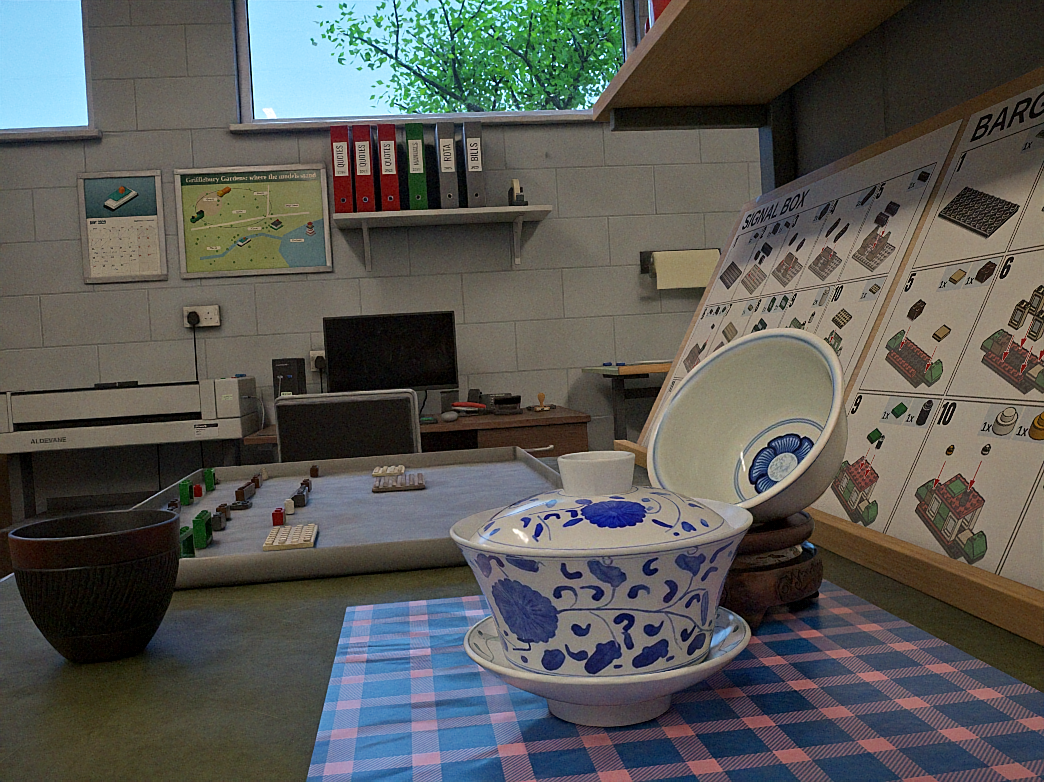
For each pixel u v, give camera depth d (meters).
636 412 4.279
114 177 3.951
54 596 0.376
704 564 0.276
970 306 0.528
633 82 0.923
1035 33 0.636
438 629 0.414
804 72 0.919
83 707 0.341
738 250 1.015
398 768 0.274
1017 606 0.359
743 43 0.819
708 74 0.909
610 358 4.256
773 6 0.730
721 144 4.288
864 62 0.873
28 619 0.473
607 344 4.252
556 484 0.795
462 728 0.301
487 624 0.333
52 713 0.337
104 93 3.944
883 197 0.709
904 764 0.256
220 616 0.460
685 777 0.258
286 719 0.320
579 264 4.224
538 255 4.199
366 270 4.101
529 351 4.208
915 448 0.519
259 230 4.039
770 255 0.905
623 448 1.019
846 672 0.330
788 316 0.791
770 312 0.836
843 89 0.918
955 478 0.472
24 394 3.575
